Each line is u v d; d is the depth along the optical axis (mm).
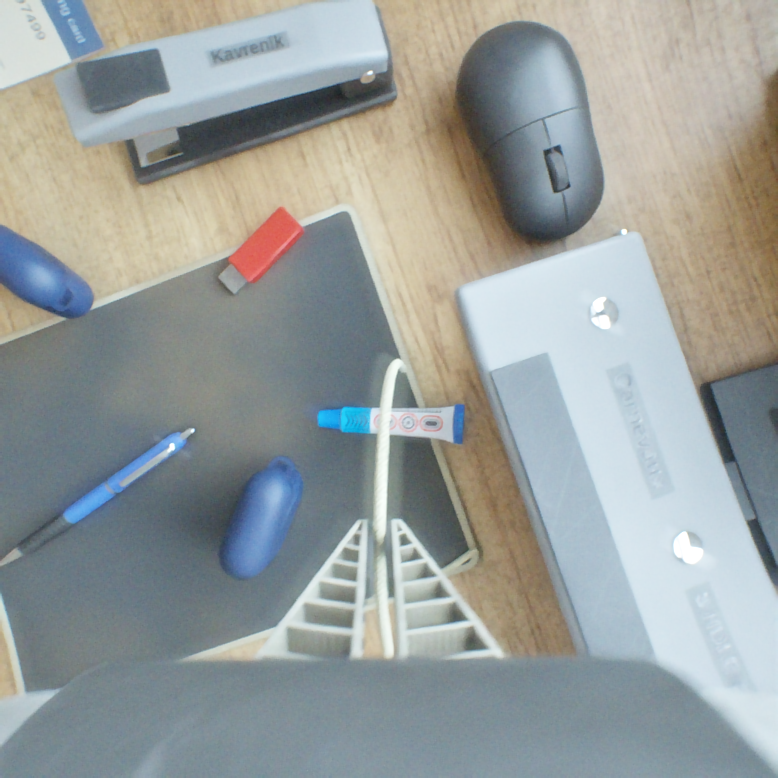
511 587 298
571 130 261
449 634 113
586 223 280
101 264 320
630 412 236
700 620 233
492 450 298
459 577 300
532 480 226
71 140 322
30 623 321
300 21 258
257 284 308
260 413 308
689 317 289
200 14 314
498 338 230
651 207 290
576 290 237
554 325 234
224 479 310
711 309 288
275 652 104
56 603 320
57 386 319
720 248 287
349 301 303
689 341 289
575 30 294
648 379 238
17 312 325
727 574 236
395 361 214
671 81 290
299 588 306
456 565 294
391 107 304
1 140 325
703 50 288
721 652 233
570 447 229
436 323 301
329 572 140
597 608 225
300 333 306
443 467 298
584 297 237
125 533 316
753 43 287
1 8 323
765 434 271
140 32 317
